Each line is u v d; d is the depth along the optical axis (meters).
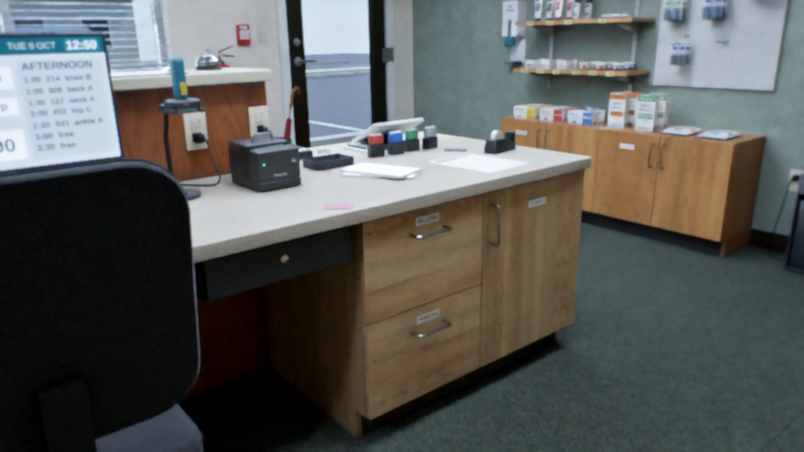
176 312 0.971
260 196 1.734
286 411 2.042
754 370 2.225
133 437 1.156
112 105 1.592
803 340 2.430
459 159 2.178
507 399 2.082
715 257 3.333
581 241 3.634
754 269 3.155
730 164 3.140
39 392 0.859
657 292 2.905
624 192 3.640
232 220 1.510
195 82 1.849
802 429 1.893
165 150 1.721
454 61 5.017
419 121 2.475
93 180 0.817
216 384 2.186
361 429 1.898
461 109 5.067
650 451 1.809
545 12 4.251
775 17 3.165
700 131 3.417
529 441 1.866
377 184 1.844
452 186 1.800
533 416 1.987
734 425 1.919
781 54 3.196
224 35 4.314
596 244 3.577
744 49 3.309
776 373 2.203
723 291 2.899
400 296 1.777
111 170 0.827
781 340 2.434
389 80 5.275
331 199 1.685
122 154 1.637
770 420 1.940
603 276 3.108
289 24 4.601
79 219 0.825
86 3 3.753
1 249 0.778
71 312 0.865
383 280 1.722
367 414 1.818
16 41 1.438
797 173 3.247
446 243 1.847
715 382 2.155
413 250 1.768
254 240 1.416
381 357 1.784
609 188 3.712
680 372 2.223
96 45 1.538
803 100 3.162
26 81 1.468
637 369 2.249
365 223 1.636
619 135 3.588
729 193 3.201
